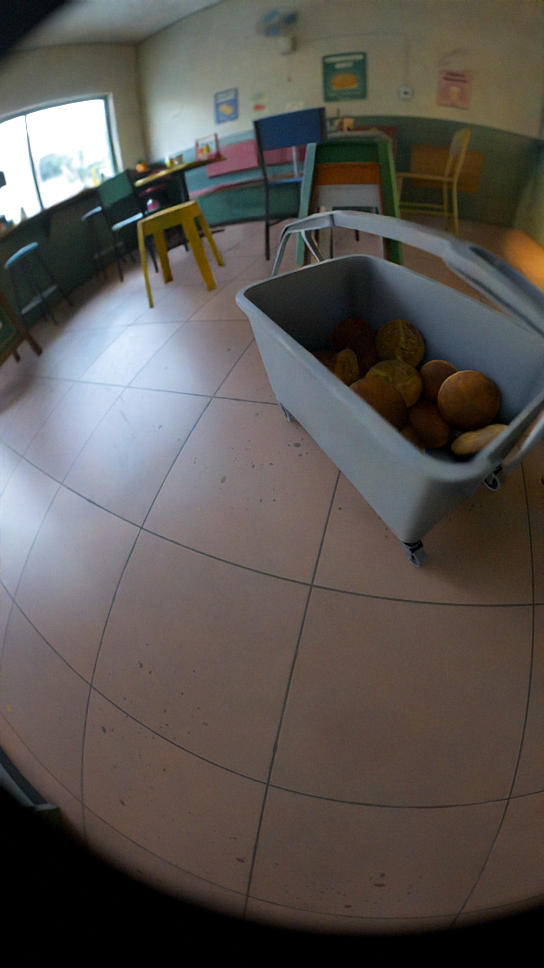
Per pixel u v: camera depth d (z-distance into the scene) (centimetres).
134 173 171.6
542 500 55.1
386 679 34.7
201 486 56.9
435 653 37.3
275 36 89.4
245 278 130.3
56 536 43.2
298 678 34.3
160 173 136.8
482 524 52.5
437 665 35.9
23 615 26.5
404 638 39.3
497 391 46.8
